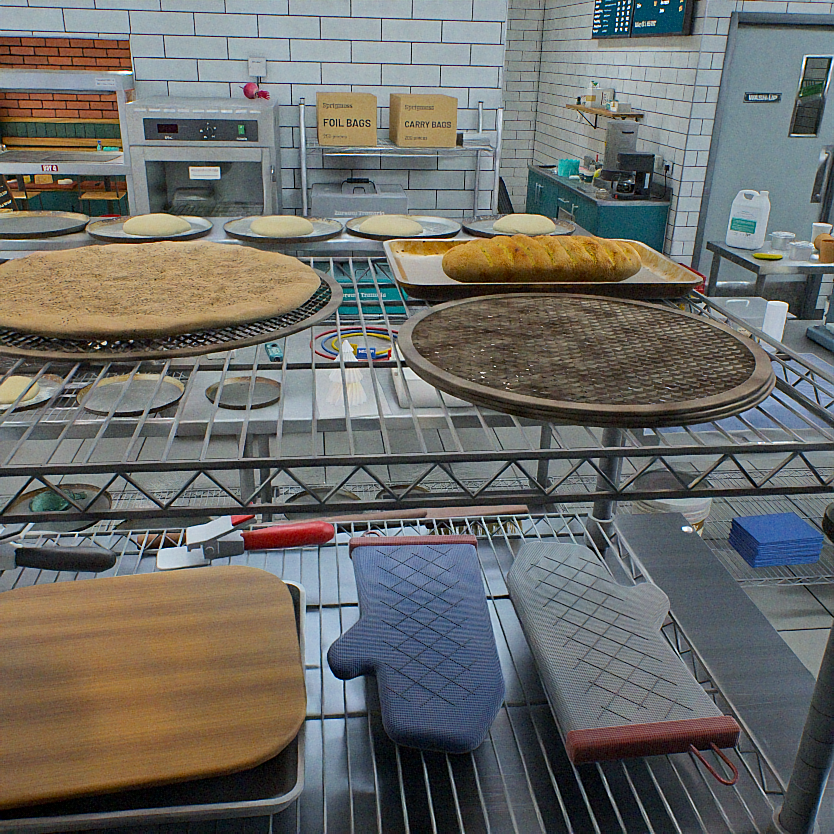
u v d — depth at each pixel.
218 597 0.891
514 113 9.425
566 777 0.809
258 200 4.337
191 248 0.910
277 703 0.749
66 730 0.714
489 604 1.060
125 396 2.394
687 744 0.747
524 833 0.750
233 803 0.662
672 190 5.920
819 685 0.629
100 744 0.701
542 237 0.843
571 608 0.913
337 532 1.170
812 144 5.879
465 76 4.284
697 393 0.575
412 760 0.824
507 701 0.815
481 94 4.327
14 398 2.324
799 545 2.809
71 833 0.739
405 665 0.822
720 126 5.674
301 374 2.599
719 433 2.476
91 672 0.780
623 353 0.671
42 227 2.606
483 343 0.660
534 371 0.605
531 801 0.782
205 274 0.816
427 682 0.800
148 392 2.426
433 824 0.679
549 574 0.971
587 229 6.139
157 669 0.786
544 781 0.804
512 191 9.776
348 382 2.347
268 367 0.646
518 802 0.781
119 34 4.027
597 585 0.954
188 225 2.614
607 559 1.162
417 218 2.870
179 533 1.147
